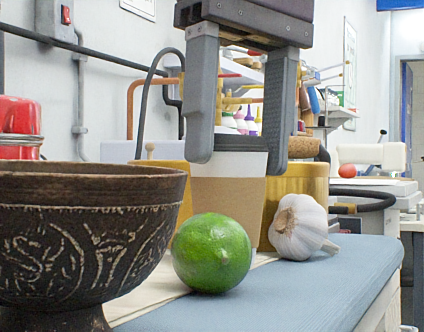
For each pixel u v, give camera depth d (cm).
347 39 491.1
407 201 178.5
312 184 70.6
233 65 211.6
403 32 741.2
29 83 140.3
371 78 616.0
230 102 165.5
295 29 59.0
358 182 195.0
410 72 807.2
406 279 340.6
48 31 140.8
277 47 60.7
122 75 177.3
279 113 59.1
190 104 54.9
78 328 32.0
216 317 40.9
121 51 176.8
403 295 374.5
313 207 63.6
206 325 38.9
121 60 168.5
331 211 98.4
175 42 209.0
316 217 63.1
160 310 42.6
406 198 178.7
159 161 69.2
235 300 45.8
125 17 178.8
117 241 29.5
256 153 56.1
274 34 57.5
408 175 796.5
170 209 31.8
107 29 170.0
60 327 31.6
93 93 163.8
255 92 287.0
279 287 50.6
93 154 163.9
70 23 144.1
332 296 47.9
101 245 29.1
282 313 42.1
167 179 30.8
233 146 55.2
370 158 324.7
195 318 40.6
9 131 40.2
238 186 55.5
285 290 49.5
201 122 54.1
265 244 67.3
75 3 156.4
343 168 237.4
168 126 204.4
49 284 29.1
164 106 201.7
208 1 53.7
